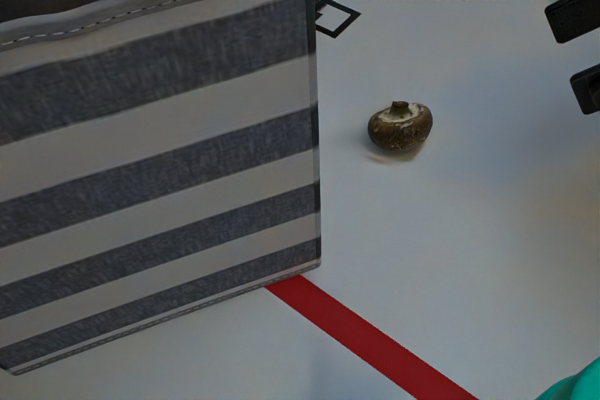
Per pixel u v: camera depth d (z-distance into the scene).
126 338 0.429
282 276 0.446
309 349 0.419
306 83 0.284
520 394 0.395
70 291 0.353
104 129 0.259
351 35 0.615
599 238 0.463
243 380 0.408
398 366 0.409
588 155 0.511
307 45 0.264
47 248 0.311
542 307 0.431
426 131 0.491
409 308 0.434
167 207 0.321
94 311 0.383
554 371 0.404
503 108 0.547
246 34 0.247
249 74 0.265
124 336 0.429
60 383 0.411
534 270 0.449
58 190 0.279
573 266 0.450
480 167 0.508
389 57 0.593
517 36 0.605
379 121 0.496
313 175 0.349
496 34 0.608
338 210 0.487
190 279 0.397
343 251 0.464
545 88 0.560
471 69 0.579
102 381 0.411
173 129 0.275
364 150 0.524
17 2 0.461
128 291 0.379
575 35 0.388
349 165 0.514
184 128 0.277
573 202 0.484
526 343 0.416
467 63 0.584
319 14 0.636
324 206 0.490
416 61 0.588
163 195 0.311
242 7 0.235
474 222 0.476
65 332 0.392
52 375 0.415
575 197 0.486
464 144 0.524
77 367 0.417
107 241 0.326
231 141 0.297
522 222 0.474
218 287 0.423
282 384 0.405
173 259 0.368
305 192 0.361
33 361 0.408
